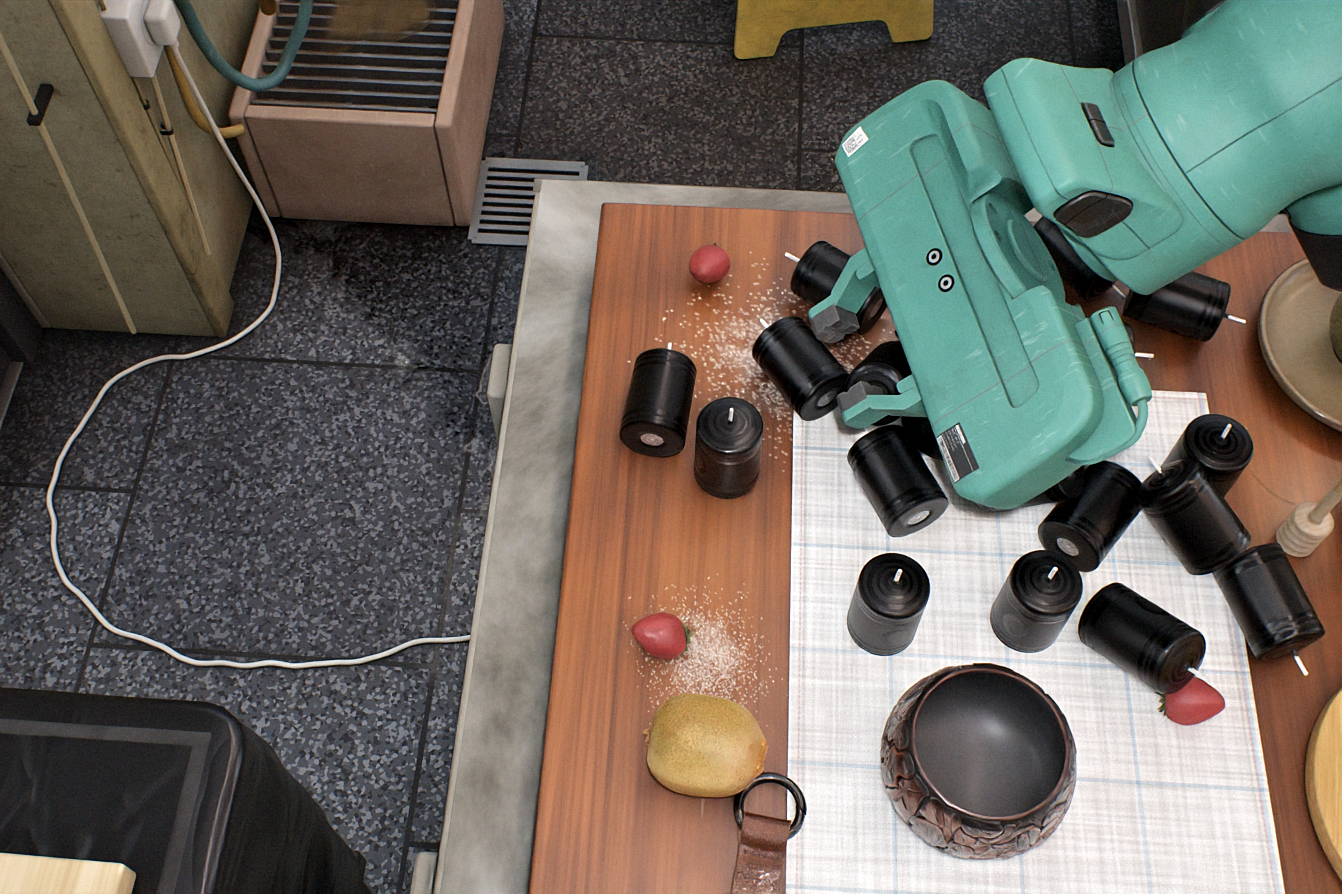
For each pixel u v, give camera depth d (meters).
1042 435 0.582
